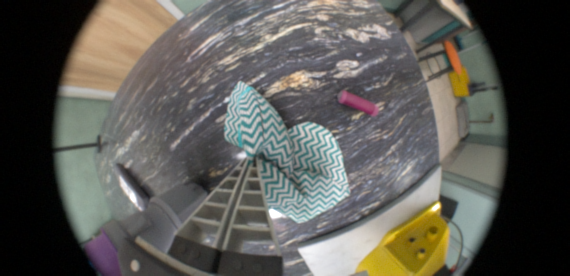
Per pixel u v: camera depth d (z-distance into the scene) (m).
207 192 0.155
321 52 0.133
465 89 0.444
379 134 0.135
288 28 0.133
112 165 0.185
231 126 0.142
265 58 0.138
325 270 0.141
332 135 0.138
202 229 0.058
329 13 0.127
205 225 0.054
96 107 0.366
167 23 0.407
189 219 0.051
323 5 0.126
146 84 0.153
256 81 0.141
